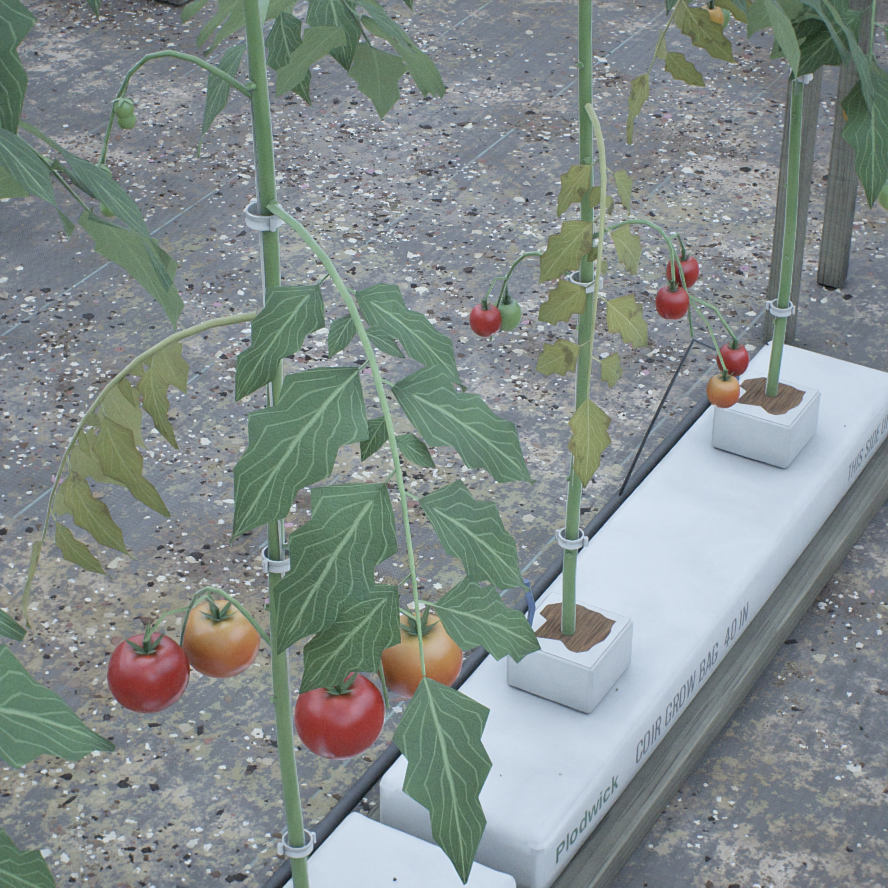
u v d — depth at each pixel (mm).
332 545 1356
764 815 2341
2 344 3144
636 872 2270
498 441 1428
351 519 1356
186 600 2650
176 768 2402
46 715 990
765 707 2486
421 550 2734
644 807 2294
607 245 3390
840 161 3167
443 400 1404
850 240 3257
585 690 2262
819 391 2802
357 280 3298
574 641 2282
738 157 3642
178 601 2648
